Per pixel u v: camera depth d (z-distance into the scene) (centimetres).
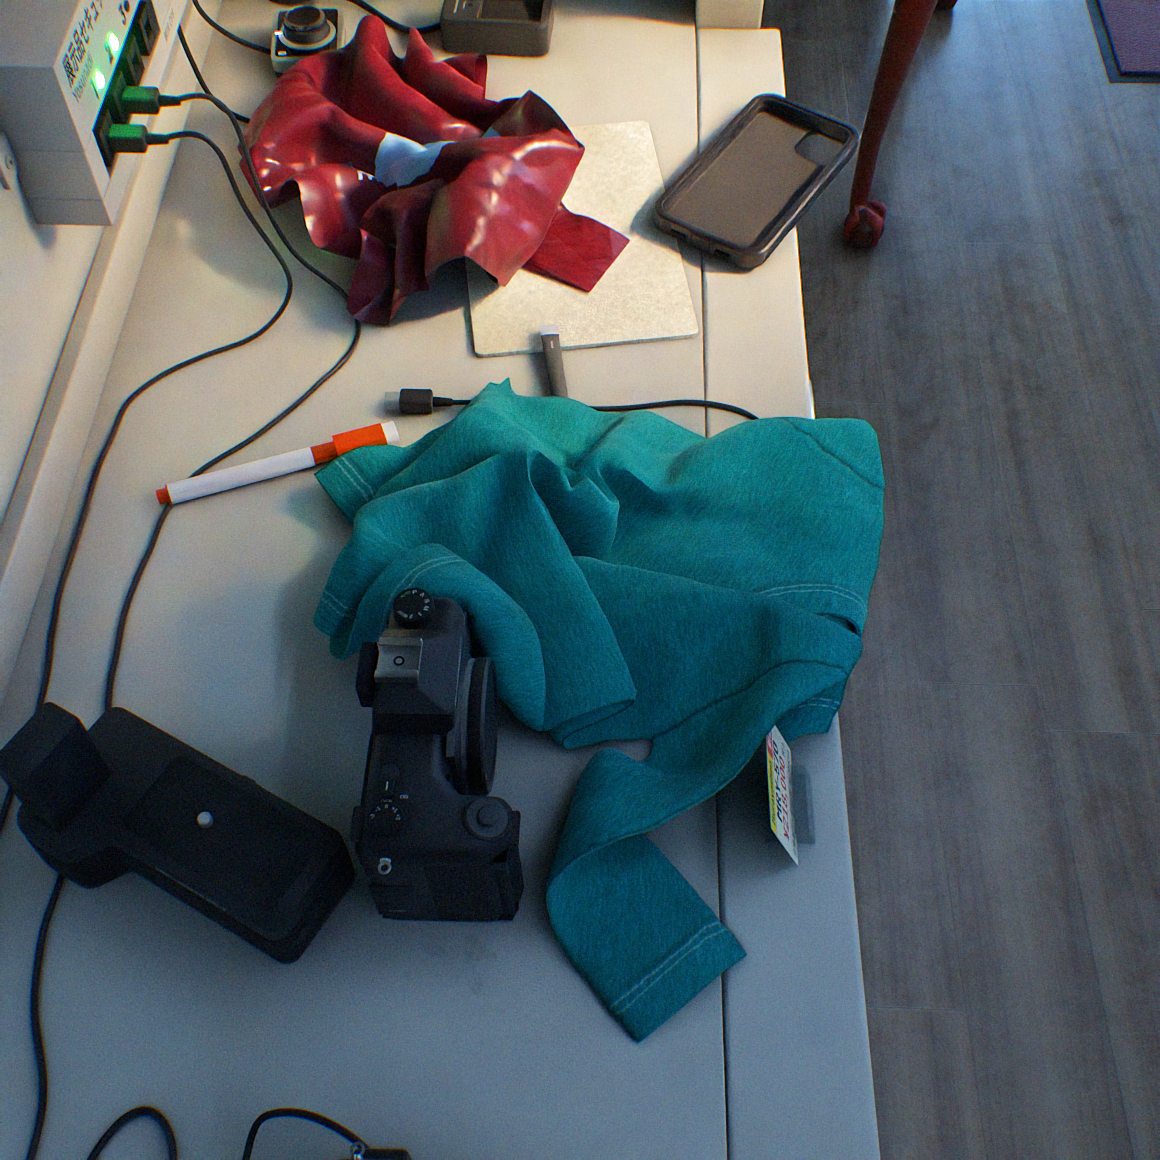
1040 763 170.6
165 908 64.5
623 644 70.8
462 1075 60.0
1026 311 216.2
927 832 165.4
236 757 69.0
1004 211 229.8
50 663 72.1
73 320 81.4
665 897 63.9
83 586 75.2
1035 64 252.7
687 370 84.1
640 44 103.4
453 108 95.6
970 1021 152.5
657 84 100.6
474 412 75.2
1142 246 224.4
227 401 82.9
